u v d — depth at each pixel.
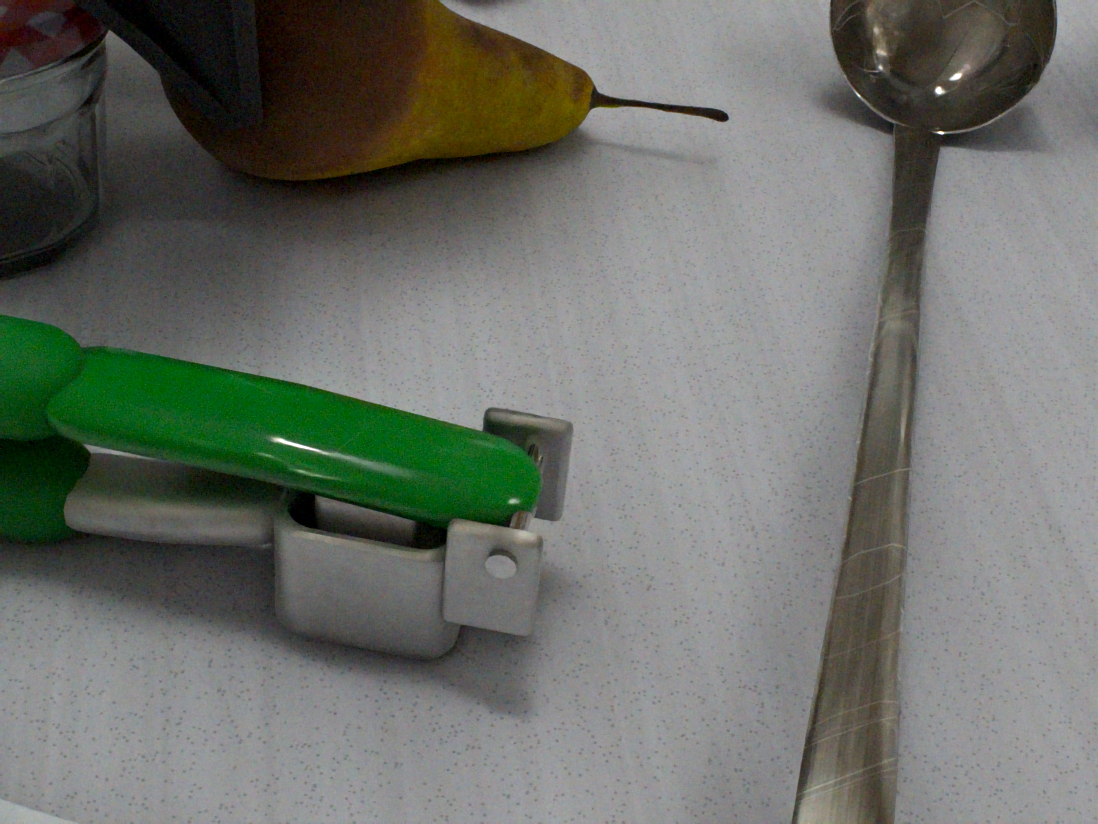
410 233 0.494
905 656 0.399
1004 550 0.426
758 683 0.389
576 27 0.584
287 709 0.372
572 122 0.521
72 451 0.392
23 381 0.366
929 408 0.462
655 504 0.427
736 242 0.506
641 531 0.420
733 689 0.387
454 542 0.359
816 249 0.507
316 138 0.468
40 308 0.457
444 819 0.356
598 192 0.517
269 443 0.364
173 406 0.368
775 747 0.377
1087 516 0.438
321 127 0.466
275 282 0.473
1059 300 0.501
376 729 0.371
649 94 0.558
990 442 0.454
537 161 0.526
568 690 0.383
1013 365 0.478
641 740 0.375
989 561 0.423
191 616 0.388
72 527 0.389
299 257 0.482
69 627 0.382
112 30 0.424
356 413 0.373
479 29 0.499
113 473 0.390
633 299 0.483
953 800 0.371
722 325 0.478
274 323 0.461
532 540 0.356
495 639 0.391
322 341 0.458
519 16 0.586
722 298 0.487
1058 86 0.588
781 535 0.423
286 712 0.371
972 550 0.425
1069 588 0.419
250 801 0.354
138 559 0.398
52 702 0.367
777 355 0.471
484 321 0.470
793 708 0.385
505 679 0.384
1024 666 0.400
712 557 0.416
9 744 0.358
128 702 0.369
